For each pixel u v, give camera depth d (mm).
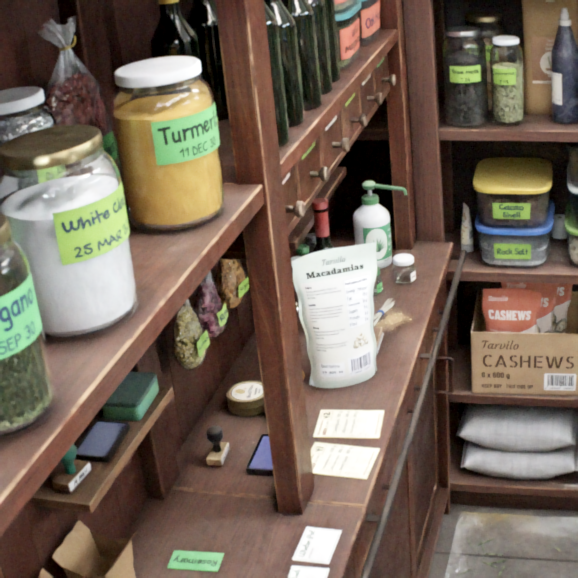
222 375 2092
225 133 1664
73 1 1365
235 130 1388
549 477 2939
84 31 1390
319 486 1732
